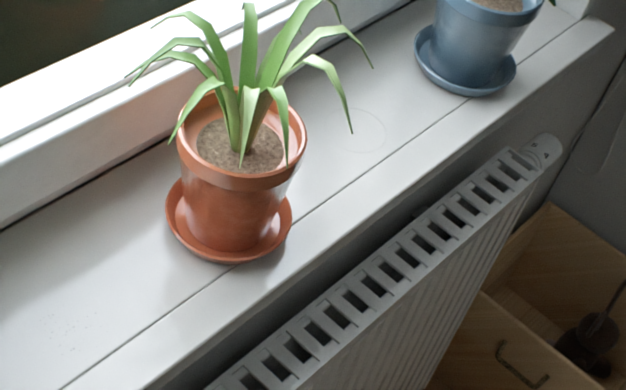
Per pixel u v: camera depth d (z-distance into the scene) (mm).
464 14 997
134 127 841
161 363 759
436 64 1083
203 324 793
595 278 1876
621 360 1937
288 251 867
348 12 1027
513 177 1265
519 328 1636
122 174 893
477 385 1801
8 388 718
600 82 1625
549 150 1278
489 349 1722
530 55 1167
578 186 1853
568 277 1926
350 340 979
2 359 734
